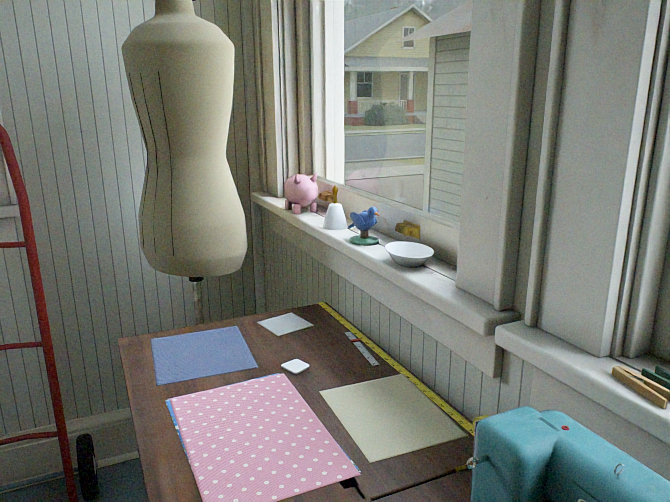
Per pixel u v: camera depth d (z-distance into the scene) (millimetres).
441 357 991
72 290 1730
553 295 704
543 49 694
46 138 1594
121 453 1913
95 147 1654
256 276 1948
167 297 1862
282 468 738
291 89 1572
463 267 868
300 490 697
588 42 611
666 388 580
